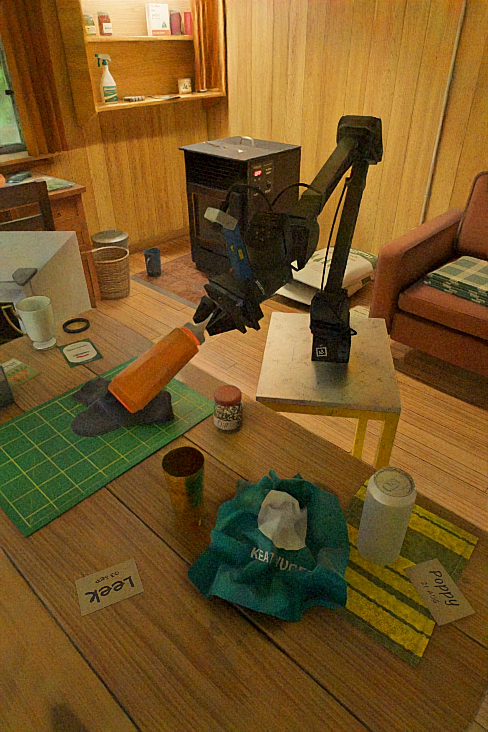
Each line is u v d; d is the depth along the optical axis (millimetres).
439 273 2219
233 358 2545
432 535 780
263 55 3216
